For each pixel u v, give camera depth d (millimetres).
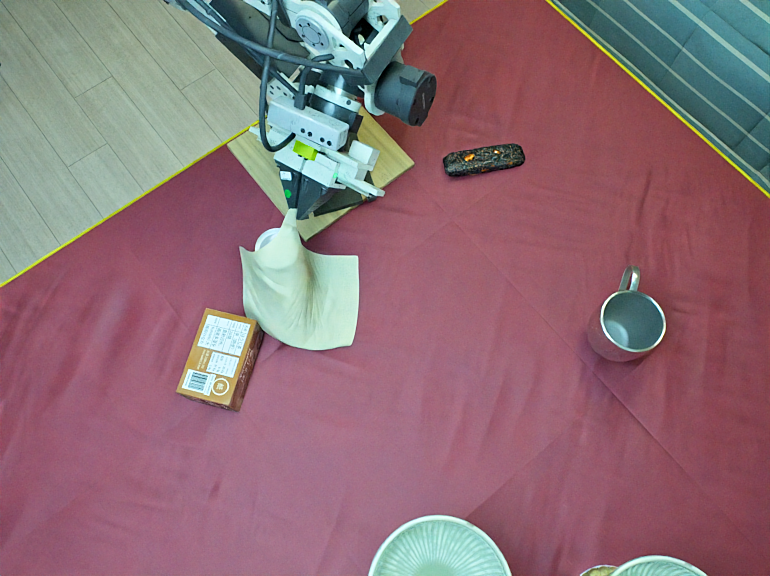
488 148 983
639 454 845
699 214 969
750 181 989
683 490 829
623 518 817
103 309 915
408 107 696
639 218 966
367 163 753
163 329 904
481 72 1060
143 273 934
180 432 854
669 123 1025
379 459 842
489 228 960
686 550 804
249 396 871
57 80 2143
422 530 697
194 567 797
